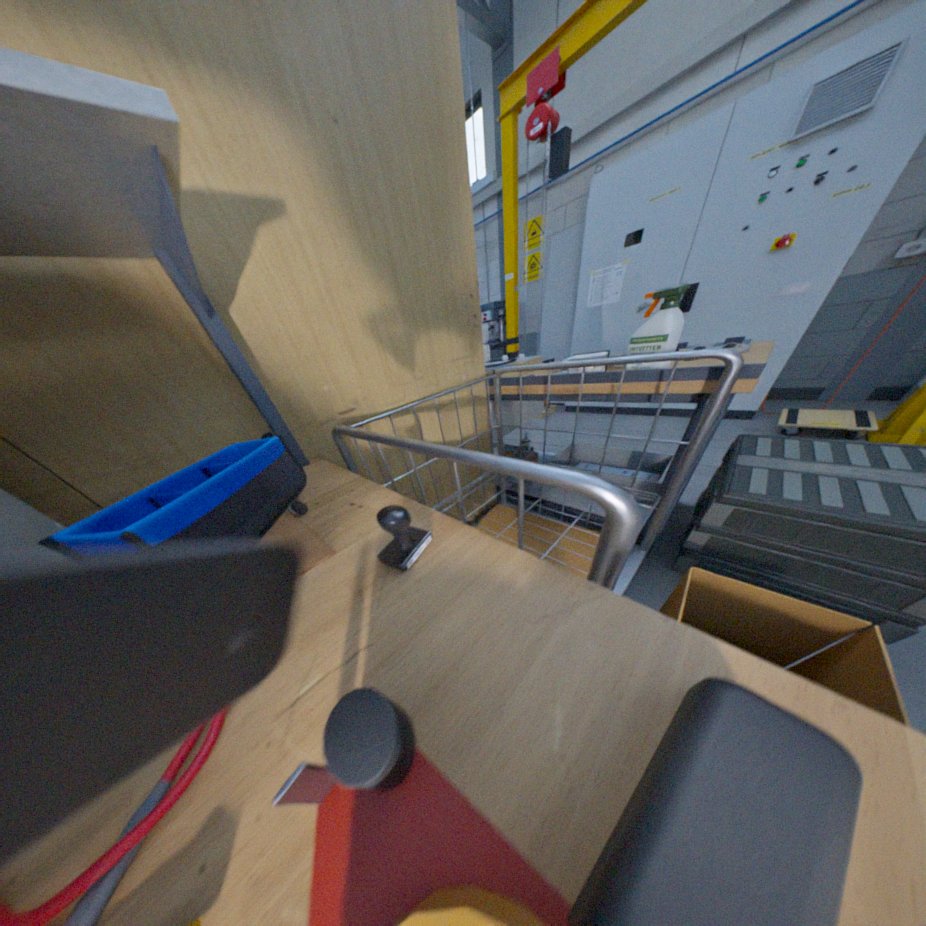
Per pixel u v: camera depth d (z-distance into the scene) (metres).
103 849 0.134
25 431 0.376
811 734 0.102
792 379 1.930
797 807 0.089
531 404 1.375
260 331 0.509
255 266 0.473
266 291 0.494
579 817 0.116
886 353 1.626
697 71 1.536
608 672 0.159
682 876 0.082
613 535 0.219
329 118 0.468
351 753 0.118
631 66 1.668
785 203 1.300
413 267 0.663
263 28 0.388
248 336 0.500
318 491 0.469
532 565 0.240
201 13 0.351
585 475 0.216
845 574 0.641
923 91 0.997
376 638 0.206
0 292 0.329
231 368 0.469
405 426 0.826
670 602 0.663
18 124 0.179
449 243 0.704
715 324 1.674
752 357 0.700
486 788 0.128
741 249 1.457
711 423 0.594
